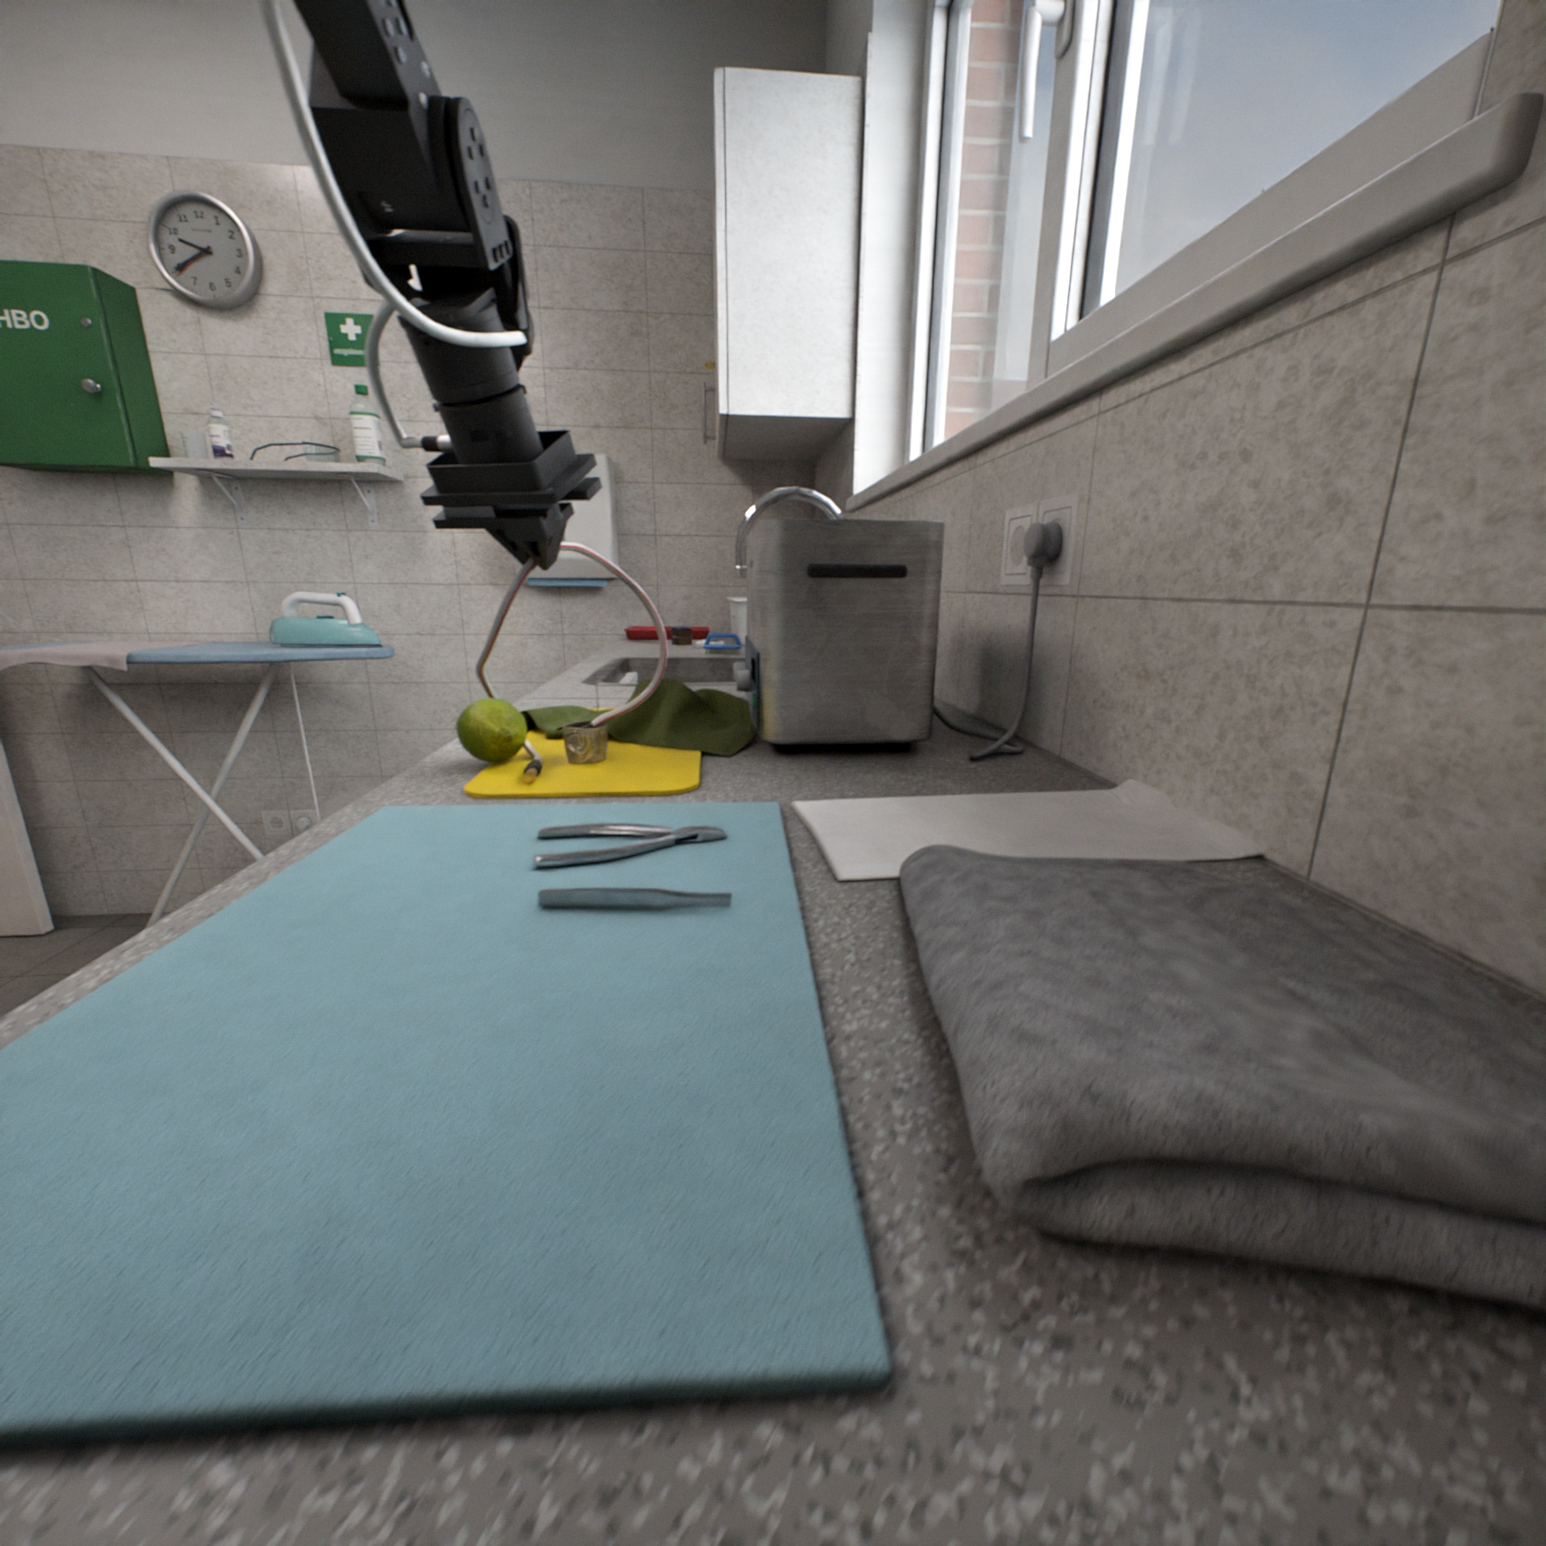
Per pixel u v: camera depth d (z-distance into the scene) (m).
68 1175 0.196
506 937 0.327
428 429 2.110
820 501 1.334
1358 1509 0.133
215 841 2.361
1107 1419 0.146
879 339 1.586
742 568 1.350
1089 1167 0.188
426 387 2.082
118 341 1.898
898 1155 0.212
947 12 1.405
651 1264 0.171
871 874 0.410
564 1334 0.155
